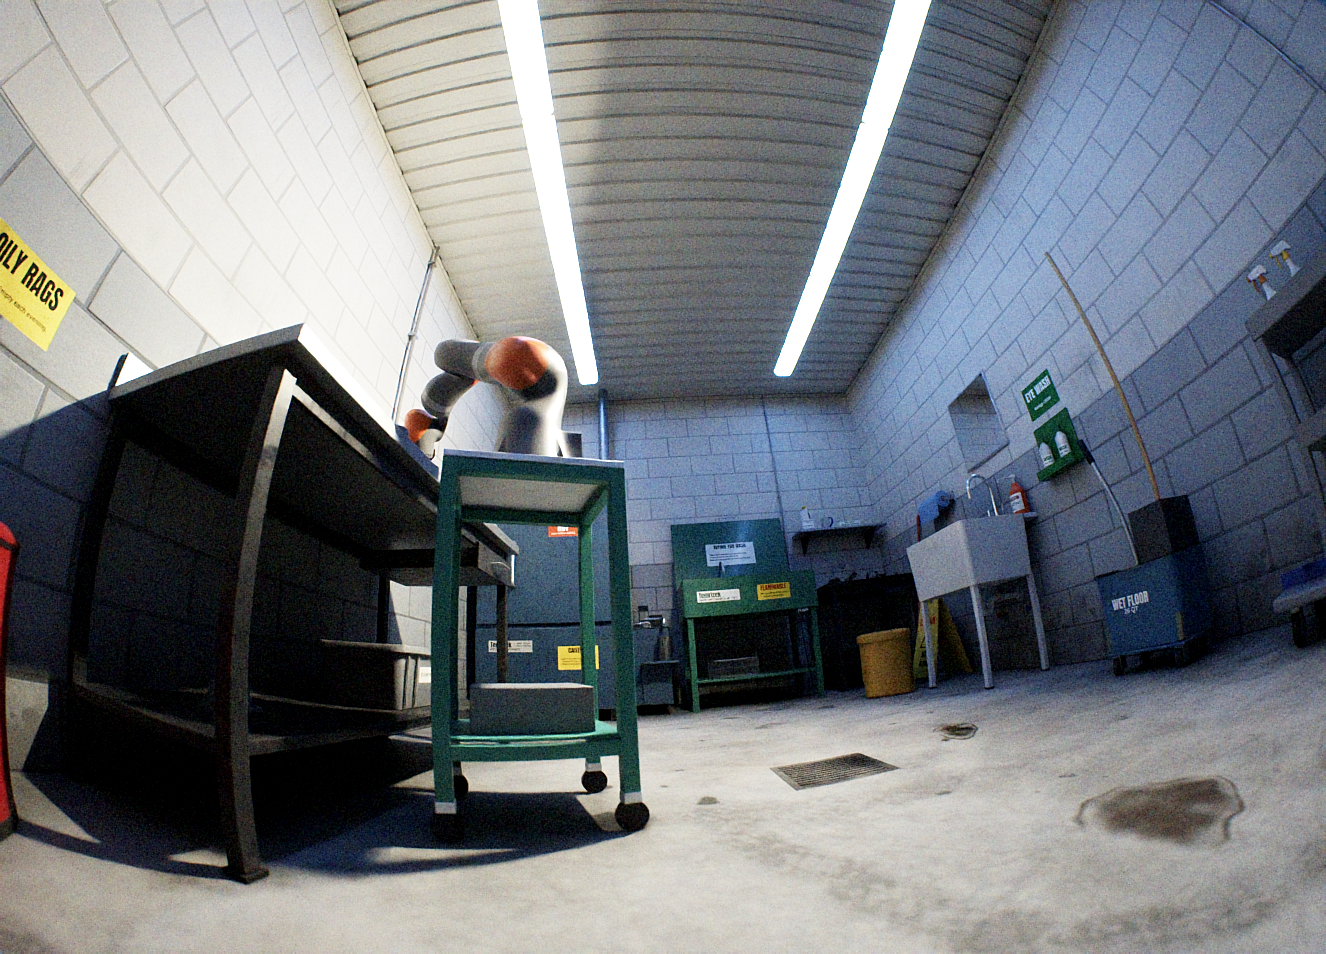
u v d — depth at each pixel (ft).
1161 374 3.861
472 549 5.286
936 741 3.864
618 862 2.205
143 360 2.502
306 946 0.947
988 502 8.461
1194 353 3.196
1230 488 2.819
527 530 10.641
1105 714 2.671
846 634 12.861
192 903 0.875
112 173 1.636
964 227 7.819
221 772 1.430
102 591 2.044
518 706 2.993
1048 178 5.053
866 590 11.318
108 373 2.127
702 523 13.831
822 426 15.207
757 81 5.873
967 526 6.889
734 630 13.042
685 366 14.010
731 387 15.337
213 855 1.341
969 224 7.626
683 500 14.421
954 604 9.731
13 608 1.176
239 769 1.488
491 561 5.667
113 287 2.021
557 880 1.953
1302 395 1.469
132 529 2.432
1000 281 7.144
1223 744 1.050
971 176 7.046
